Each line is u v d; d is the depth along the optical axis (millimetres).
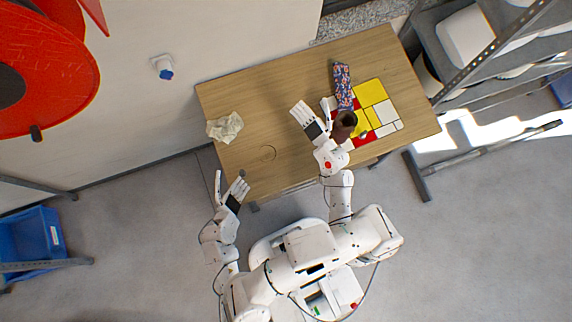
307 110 1308
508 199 2443
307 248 863
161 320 2224
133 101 1559
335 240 972
